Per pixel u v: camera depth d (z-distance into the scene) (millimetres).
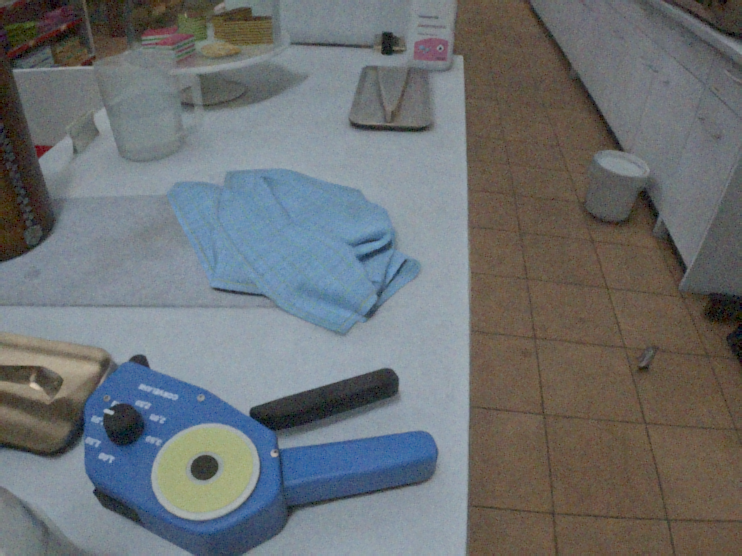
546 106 3362
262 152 737
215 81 891
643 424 1468
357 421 400
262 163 711
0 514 224
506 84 3662
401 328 477
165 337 460
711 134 1684
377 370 397
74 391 406
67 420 384
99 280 513
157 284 510
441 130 808
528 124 3104
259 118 832
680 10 2011
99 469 308
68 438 359
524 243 2145
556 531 1224
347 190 652
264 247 520
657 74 2245
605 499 1288
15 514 224
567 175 2619
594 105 3418
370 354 452
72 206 621
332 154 735
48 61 3335
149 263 535
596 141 2972
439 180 685
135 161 716
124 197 637
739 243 1758
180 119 725
